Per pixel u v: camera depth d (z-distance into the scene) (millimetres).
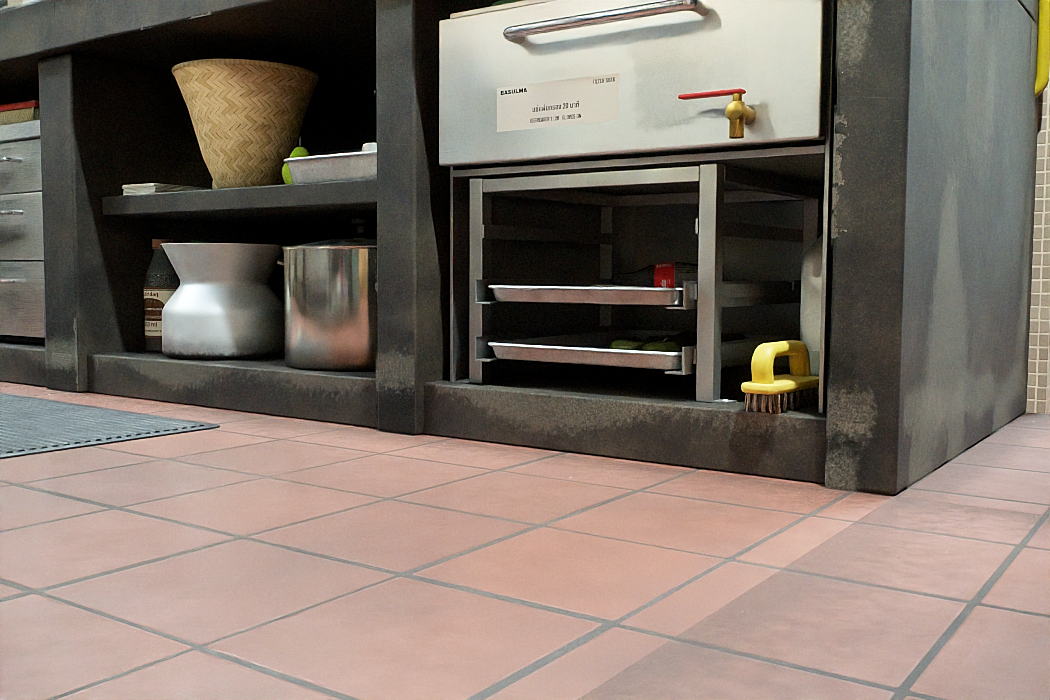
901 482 1152
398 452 1402
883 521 1017
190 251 1911
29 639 685
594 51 1352
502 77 1440
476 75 1466
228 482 1197
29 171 2224
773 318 1860
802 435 1212
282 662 647
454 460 1345
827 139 1210
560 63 1384
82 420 1663
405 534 964
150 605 756
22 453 1364
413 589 797
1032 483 1214
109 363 2022
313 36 1866
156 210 1972
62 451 1397
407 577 828
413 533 968
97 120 2061
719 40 1250
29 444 1423
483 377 1542
